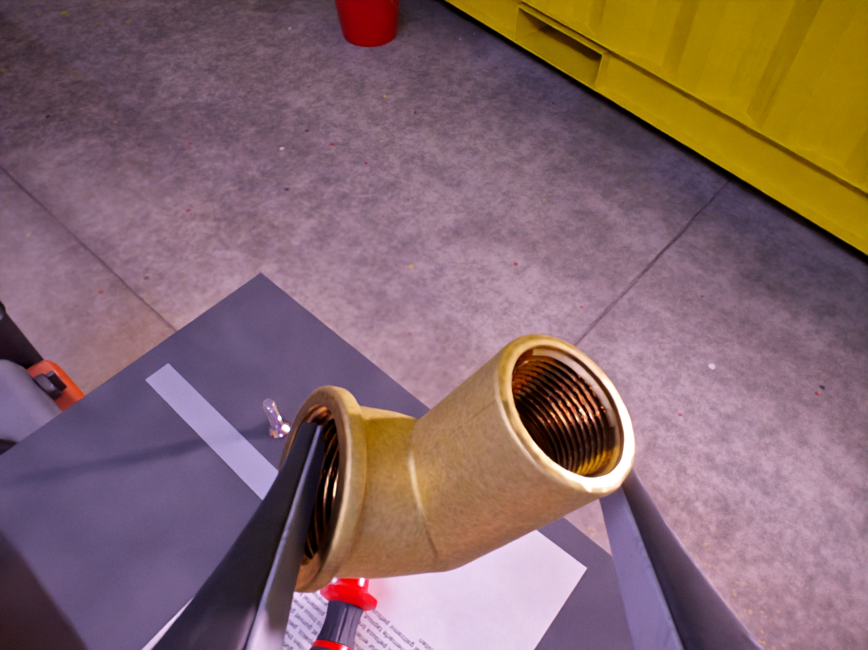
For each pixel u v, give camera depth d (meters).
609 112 2.126
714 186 1.916
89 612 0.366
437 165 1.963
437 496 0.129
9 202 1.854
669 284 1.689
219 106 2.130
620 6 1.787
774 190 1.749
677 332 1.598
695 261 1.738
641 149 2.015
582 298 1.659
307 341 0.478
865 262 1.740
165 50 2.324
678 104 1.857
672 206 1.864
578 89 2.201
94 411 0.442
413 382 1.507
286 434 0.433
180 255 1.737
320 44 2.355
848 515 1.326
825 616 1.210
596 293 1.670
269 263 1.723
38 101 2.139
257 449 0.426
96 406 0.445
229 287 1.673
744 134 1.746
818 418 1.458
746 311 1.638
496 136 2.048
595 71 2.076
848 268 1.727
